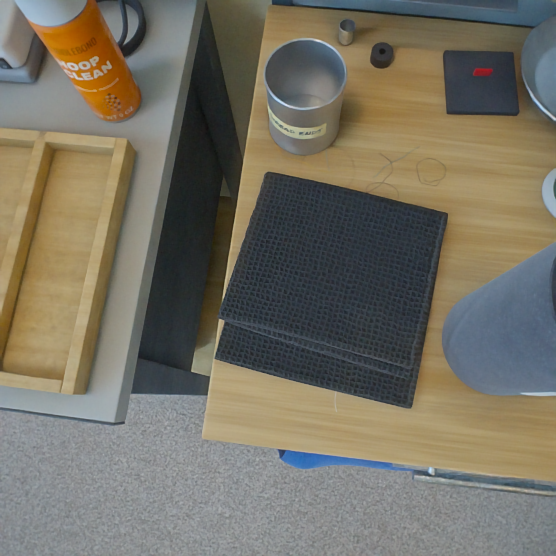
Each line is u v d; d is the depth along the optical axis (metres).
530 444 0.426
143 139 0.517
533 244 0.470
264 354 0.446
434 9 0.525
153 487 1.232
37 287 0.472
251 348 0.447
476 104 0.498
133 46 0.539
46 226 0.487
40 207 0.492
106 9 0.559
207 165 0.860
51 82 0.537
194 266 0.847
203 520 1.211
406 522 1.198
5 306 0.453
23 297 0.470
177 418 1.271
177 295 0.758
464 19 0.588
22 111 0.529
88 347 0.450
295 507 1.213
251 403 0.440
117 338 0.467
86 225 0.486
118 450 1.255
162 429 1.265
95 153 0.503
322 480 1.227
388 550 1.184
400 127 0.503
